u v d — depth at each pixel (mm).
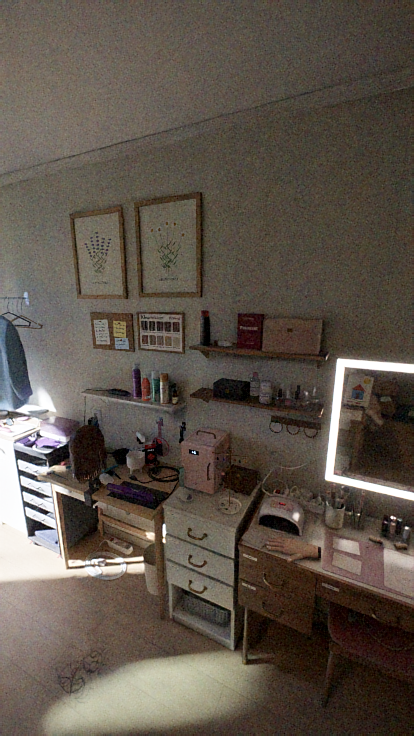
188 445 1624
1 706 1433
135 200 1745
